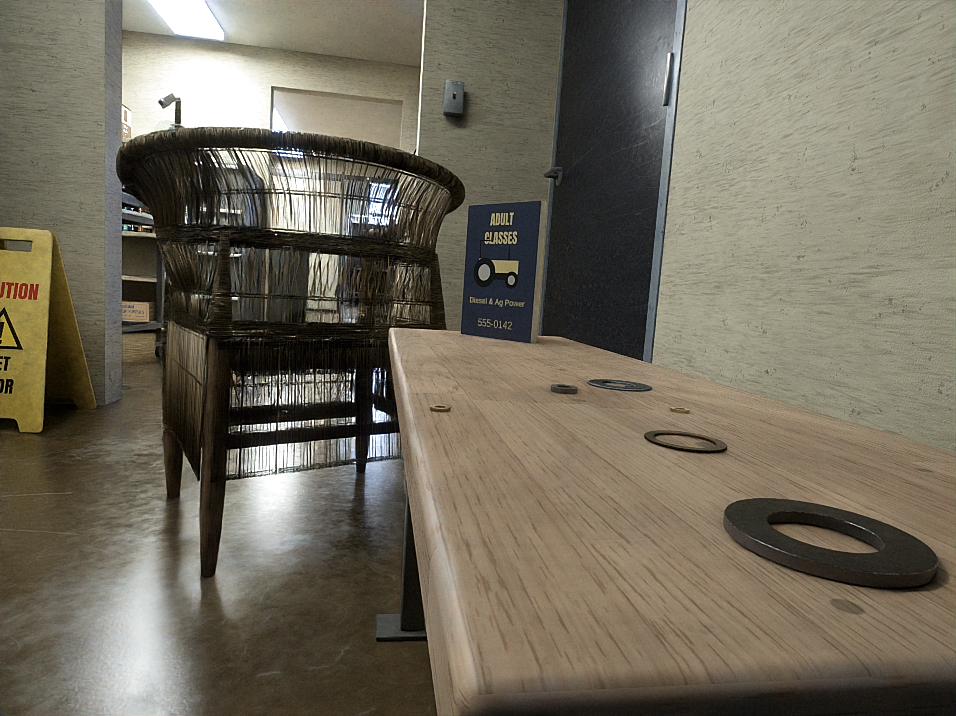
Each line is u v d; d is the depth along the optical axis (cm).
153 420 201.1
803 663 11.9
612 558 16.1
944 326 67.3
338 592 97.7
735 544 17.6
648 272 142.7
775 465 26.9
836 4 86.1
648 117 146.7
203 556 99.5
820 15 89.2
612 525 18.5
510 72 226.3
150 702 70.0
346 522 126.3
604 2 181.2
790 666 11.8
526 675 11.0
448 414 33.2
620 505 20.3
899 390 72.7
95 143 207.5
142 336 448.4
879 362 75.8
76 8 201.8
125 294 494.2
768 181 99.6
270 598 94.5
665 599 14.1
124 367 303.9
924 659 12.4
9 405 176.6
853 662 12.1
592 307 179.1
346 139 99.3
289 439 107.2
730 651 12.1
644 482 23.1
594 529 18.1
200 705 70.1
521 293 85.0
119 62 216.1
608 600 13.9
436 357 60.1
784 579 15.5
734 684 11.4
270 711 69.8
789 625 13.3
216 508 99.8
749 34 106.8
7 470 144.1
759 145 102.4
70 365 204.2
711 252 115.8
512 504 19.7
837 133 84.8
